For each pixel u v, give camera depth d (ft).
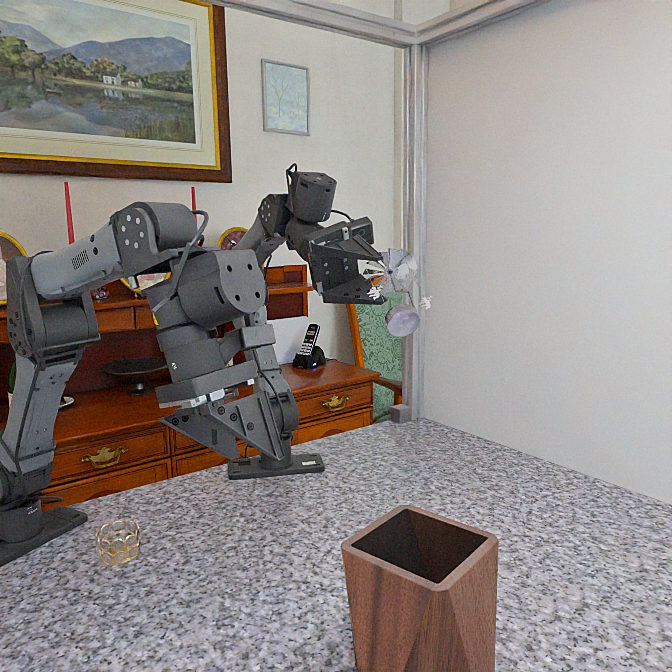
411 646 1.629
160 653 2.075
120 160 6.381
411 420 4.611
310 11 3.573
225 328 7.253
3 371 5.860
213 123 6.995
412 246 4.371
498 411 4.040
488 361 4.062
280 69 7.452
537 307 3.684
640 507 3.109
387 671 1.683
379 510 3.121
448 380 4.403
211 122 6.978
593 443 3.473
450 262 4.248
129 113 6.391
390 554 2.044
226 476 3.593
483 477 3.519
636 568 2.550
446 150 4.156
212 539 2.849
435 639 1.623
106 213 6.425
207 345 1.896
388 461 3.789
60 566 2.635
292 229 3.009
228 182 7.168
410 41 4.073
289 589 2.438
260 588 2.448
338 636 2.148
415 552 2.062
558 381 3.621
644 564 2.579
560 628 2.173
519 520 2.989
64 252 2.128
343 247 2.705
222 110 6.989
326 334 8.526
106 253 1.975
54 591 2.449
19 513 2.740
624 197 3.153
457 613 1.618
